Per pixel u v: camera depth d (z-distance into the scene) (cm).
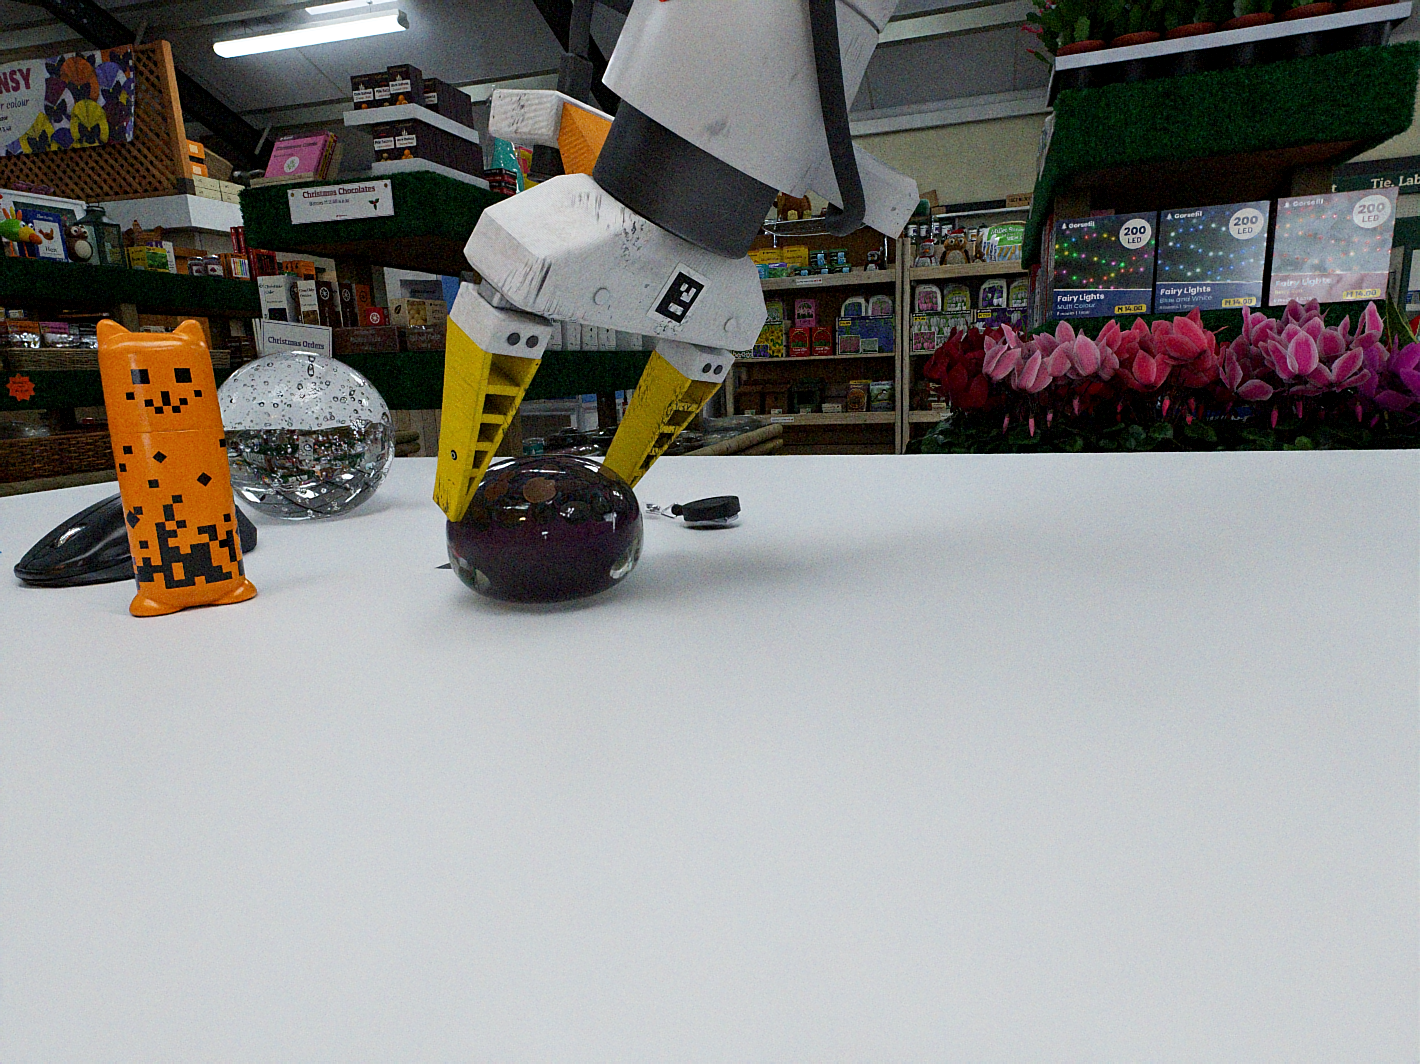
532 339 28.8
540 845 17.2
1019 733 21.3
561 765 20.6
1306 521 44.3
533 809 18.6
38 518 62.9
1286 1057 11.6
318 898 15.9
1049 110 771.4
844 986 13.1
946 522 47.9
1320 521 44.2
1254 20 157.1
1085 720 21.9
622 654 28.3
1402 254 475.0
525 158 267.3
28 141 771.3
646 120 27.6
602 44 757.5
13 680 28.5
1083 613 30.7
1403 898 14.8
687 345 35.7
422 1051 12.2
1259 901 14.8
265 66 822.6
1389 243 157.3
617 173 28.4
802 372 641.4
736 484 66.0
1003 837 16.8
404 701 25.1
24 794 20.5
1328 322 161.7
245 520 47.7
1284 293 163.3
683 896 15.4
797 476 69.0
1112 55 163.4
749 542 44.8
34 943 15.1
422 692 25.7
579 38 33.6
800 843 16.9
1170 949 13.7
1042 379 147.5
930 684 24.7
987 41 724.8
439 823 18.2
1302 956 13.5
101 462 345.8
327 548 47.8
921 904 14.9
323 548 47.8
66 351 352.6
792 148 27.3
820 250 592.6
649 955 13.9
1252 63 159.1
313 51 796.7
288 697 25.8
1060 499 53.6
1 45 814.3
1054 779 19.0
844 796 18.6
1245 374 146.4
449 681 26.5
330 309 230.2
